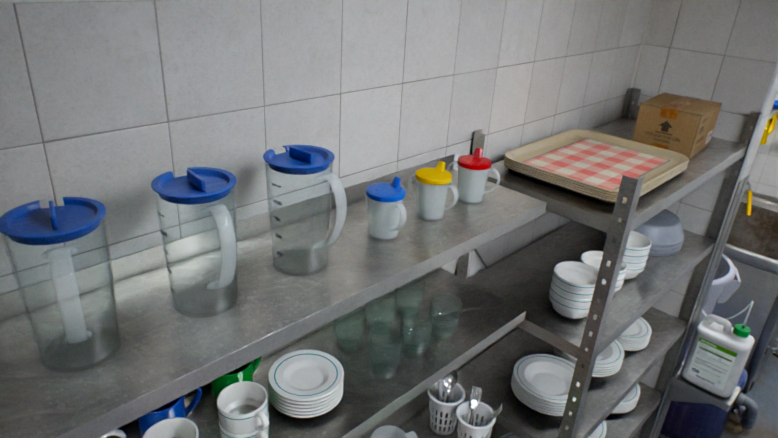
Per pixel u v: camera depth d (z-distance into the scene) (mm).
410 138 1333
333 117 1141
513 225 1236
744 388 3004
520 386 1728
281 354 1241
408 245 1086
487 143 1574
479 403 1625
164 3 833
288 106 1053
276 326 835
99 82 806
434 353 1270
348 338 1304
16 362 738
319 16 1034
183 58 881
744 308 2899
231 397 1007
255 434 963
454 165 1498
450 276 1577
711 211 2081
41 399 681
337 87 1121
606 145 1714
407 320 1379
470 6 1325
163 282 926
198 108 927
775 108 3173
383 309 1416
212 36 902
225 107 961
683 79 2028
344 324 1351
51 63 756
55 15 740
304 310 875
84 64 785
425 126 1357
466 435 1633
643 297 1681
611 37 1891
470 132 1498
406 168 1360
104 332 802
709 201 2076
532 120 1707
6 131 745
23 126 757
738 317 2931
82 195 843
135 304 867
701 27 1945
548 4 1555
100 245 888
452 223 1185
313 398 1040
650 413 2291
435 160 1420
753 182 3504
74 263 869
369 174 1274
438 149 1425
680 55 2014
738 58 1893
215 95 941
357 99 1170
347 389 1153
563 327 1523
